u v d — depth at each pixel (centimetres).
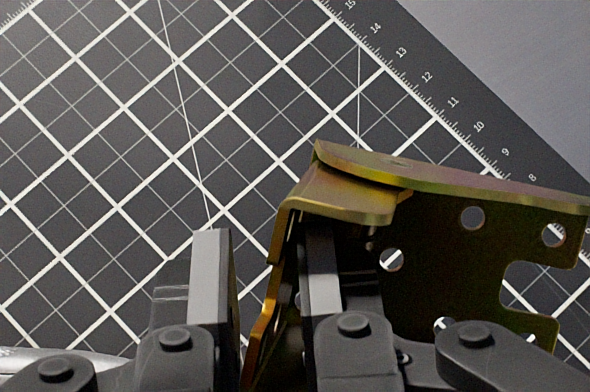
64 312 47.6
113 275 48.0
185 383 21.6
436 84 50.3
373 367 21.6
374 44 50.7
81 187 49.0
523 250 30.1
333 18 51.0
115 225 48.6
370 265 25.5
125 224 48.6
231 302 25.0
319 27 50.9
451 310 30.3
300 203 24.2
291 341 28.4
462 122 49.9
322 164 28.2
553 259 30.2
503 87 50.7
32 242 48.3
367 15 51.1
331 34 50.8
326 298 23.8
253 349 24.6
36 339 47.3
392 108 50.0
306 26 50.9
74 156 49.3
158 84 50.1
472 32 51.3
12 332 47.4
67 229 48.5
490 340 22.0
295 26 50.9
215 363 22.6
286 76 50.3
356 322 22.5
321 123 49.8
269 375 25.9
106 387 22.6
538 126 50.2
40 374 21.9
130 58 50.4
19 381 22.0
